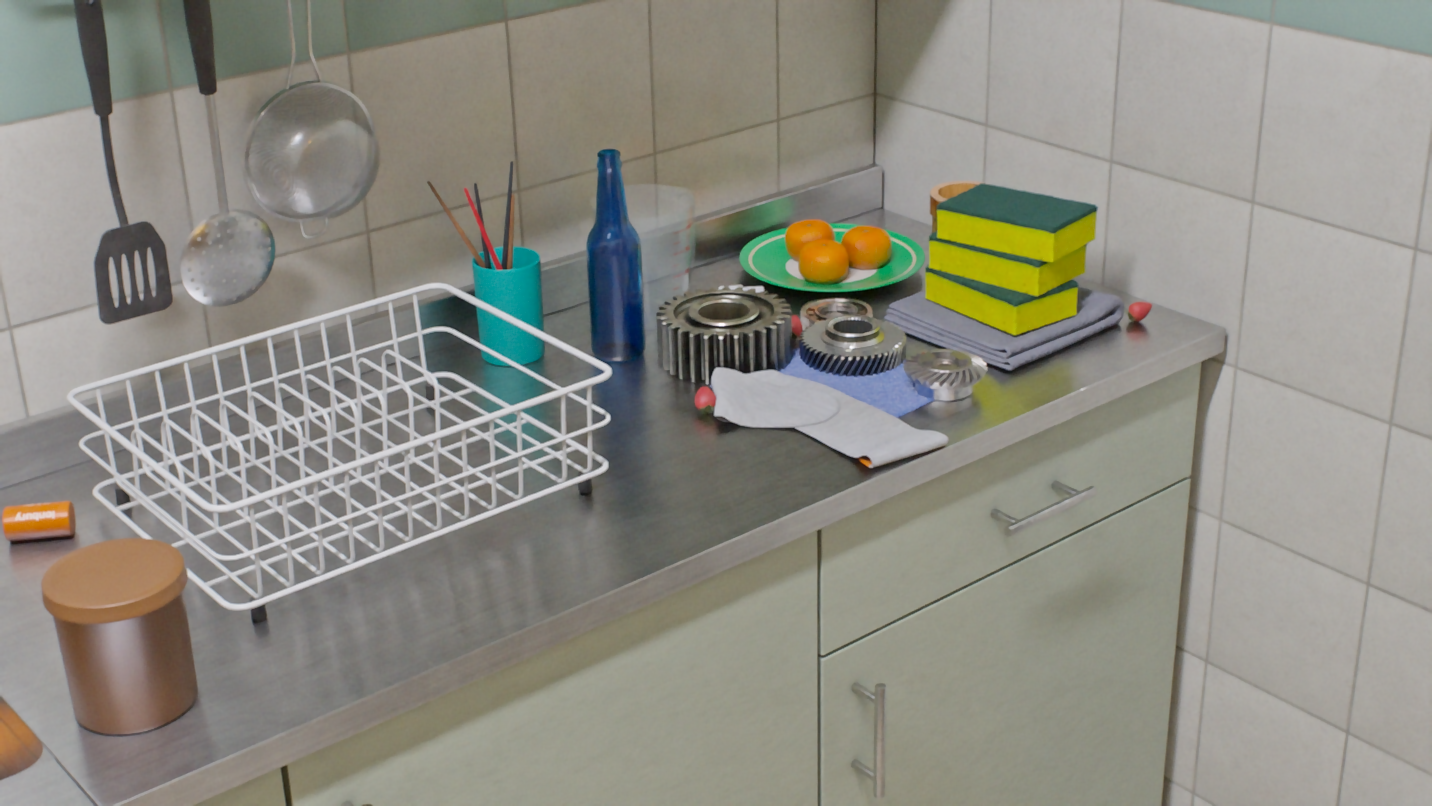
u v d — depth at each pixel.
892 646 1.996
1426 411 2.024
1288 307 2.123
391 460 1.935
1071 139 2.298
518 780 1.709
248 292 1.972
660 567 1.728
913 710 2.056
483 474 1.902
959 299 2.180
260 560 1.712
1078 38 2.244
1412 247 1.981
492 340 2.128
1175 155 2.183
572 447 1.905
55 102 1.838
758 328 2.069
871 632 1.974
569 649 1.697
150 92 1.896
